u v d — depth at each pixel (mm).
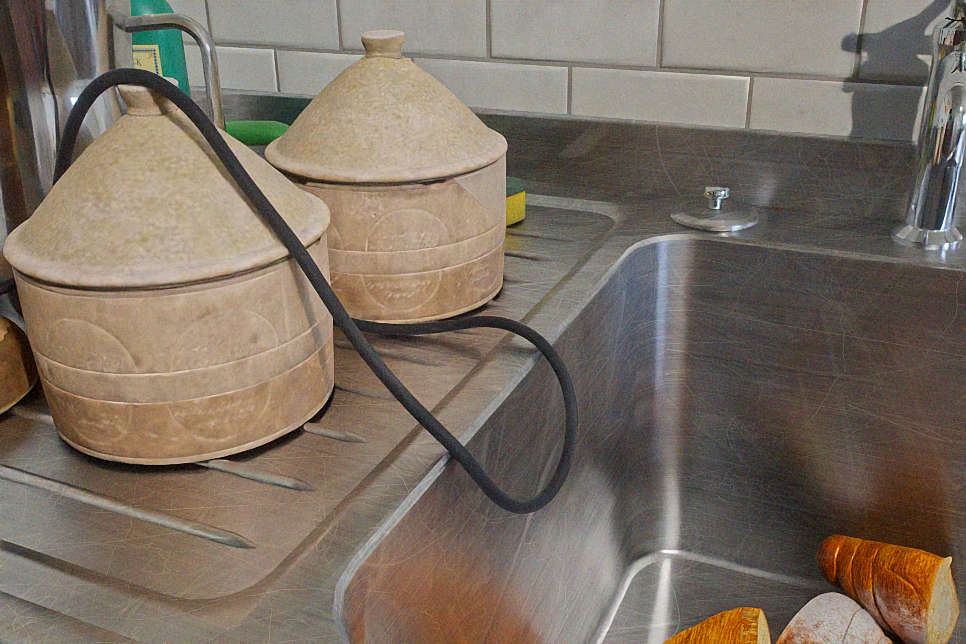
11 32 500
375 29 880
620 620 750
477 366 539
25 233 445
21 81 513
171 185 427
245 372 444
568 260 695
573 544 650
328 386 504
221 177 439
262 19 925
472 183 574
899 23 702
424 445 456
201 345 428
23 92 516
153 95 439
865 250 685
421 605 438
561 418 593
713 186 744
